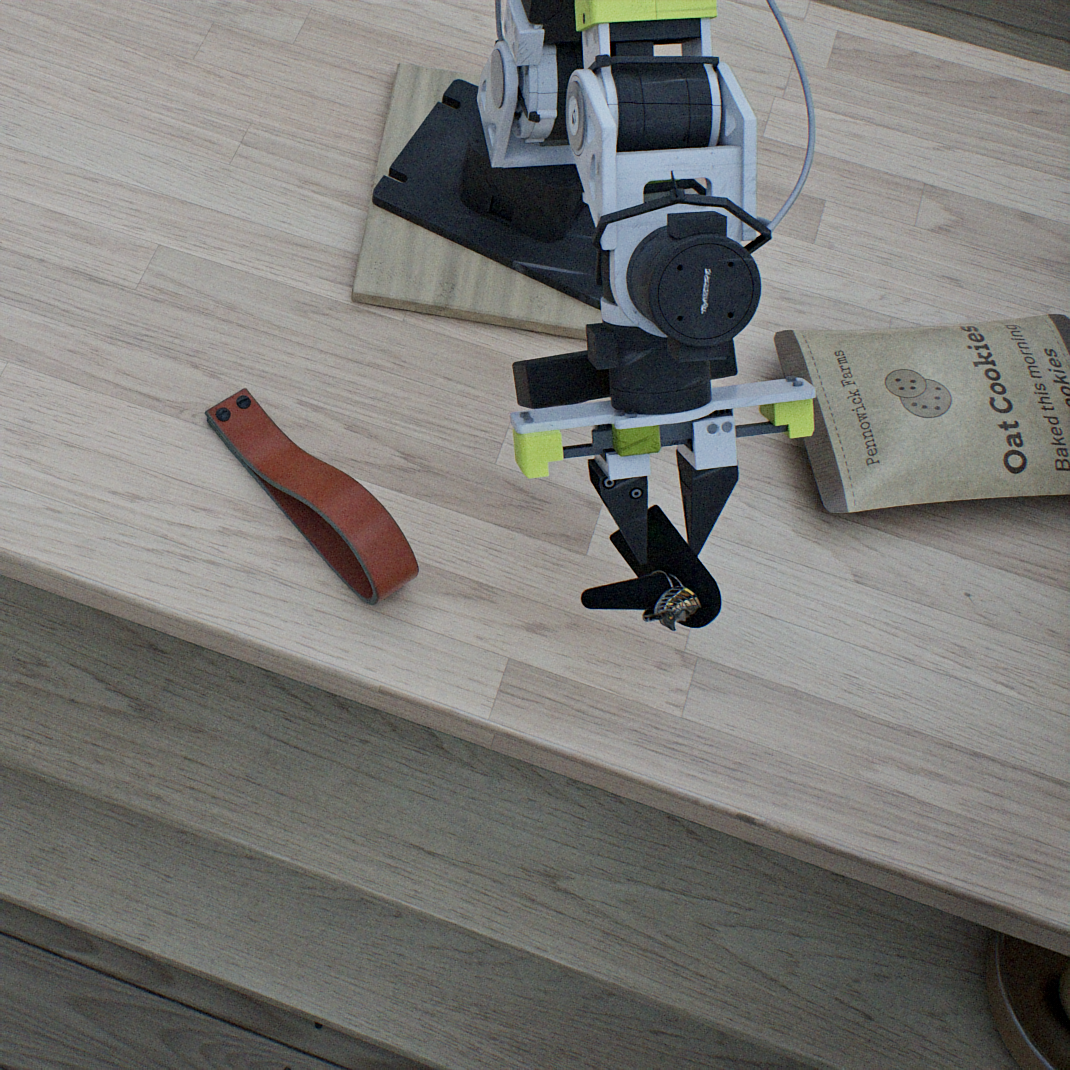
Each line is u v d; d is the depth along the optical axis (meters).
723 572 1.166
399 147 1.338
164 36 1.413
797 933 1.444
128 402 1.226
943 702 1.120
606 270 1.022
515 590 1.155
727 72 0.996
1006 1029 1.380
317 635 1.134
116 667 1.556
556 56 1.165
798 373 1.217
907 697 1.121
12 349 1.247
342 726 1.531
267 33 1.417
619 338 1.022
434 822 1.487
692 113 0.986
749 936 1.442
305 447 1.210
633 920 1.447
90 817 1.856
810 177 1.350
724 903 1.456
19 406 1.222
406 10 1.435
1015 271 1.306
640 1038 1.749
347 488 1.138
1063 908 1.051
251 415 1.210
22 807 1.860
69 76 1.387
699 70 0.993
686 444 1.053
